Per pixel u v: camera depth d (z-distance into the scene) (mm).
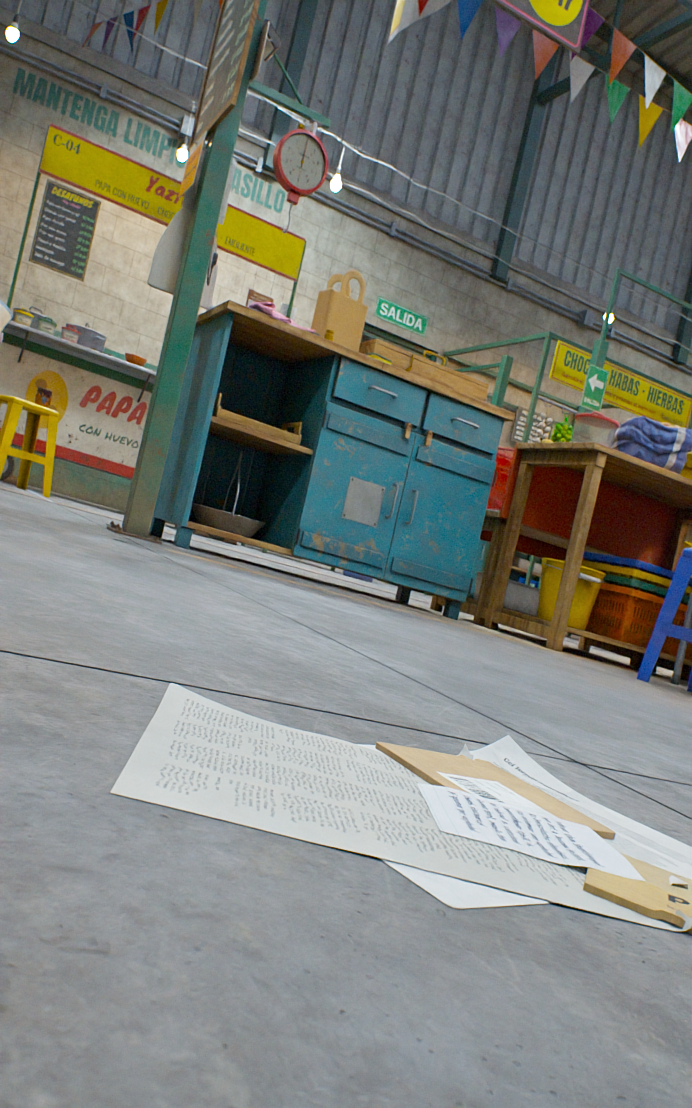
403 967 281
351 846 379
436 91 8852
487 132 9133
